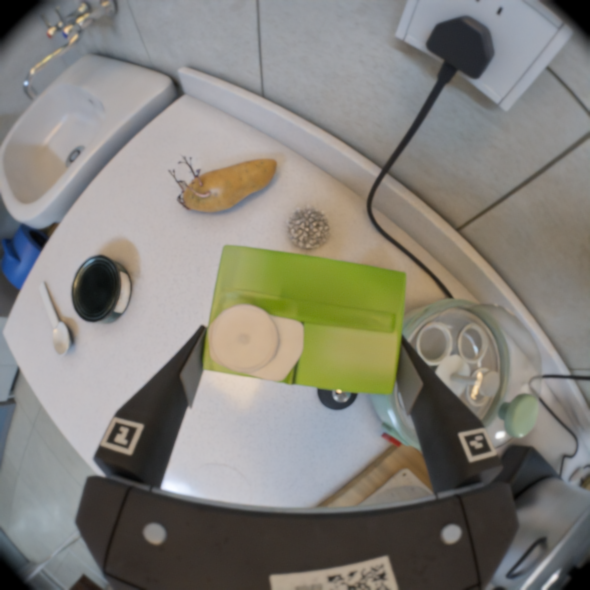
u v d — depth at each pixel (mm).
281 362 126
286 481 296
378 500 263
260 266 131
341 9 135
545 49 51
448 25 74
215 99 342
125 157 349
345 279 133
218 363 124
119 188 341
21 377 1005
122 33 277
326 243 339
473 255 283
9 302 832
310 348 130
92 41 330
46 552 765
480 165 195
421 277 339
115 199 338
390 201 313
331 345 131
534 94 99
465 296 338
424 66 148
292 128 310
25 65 368
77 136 485
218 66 290
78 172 328
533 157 142
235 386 311
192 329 318
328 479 298
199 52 274
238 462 298
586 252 152
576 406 277
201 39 245
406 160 261
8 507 793
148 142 354
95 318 284
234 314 119
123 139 366
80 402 295
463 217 267
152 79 355
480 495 52
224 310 119
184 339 316
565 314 226
